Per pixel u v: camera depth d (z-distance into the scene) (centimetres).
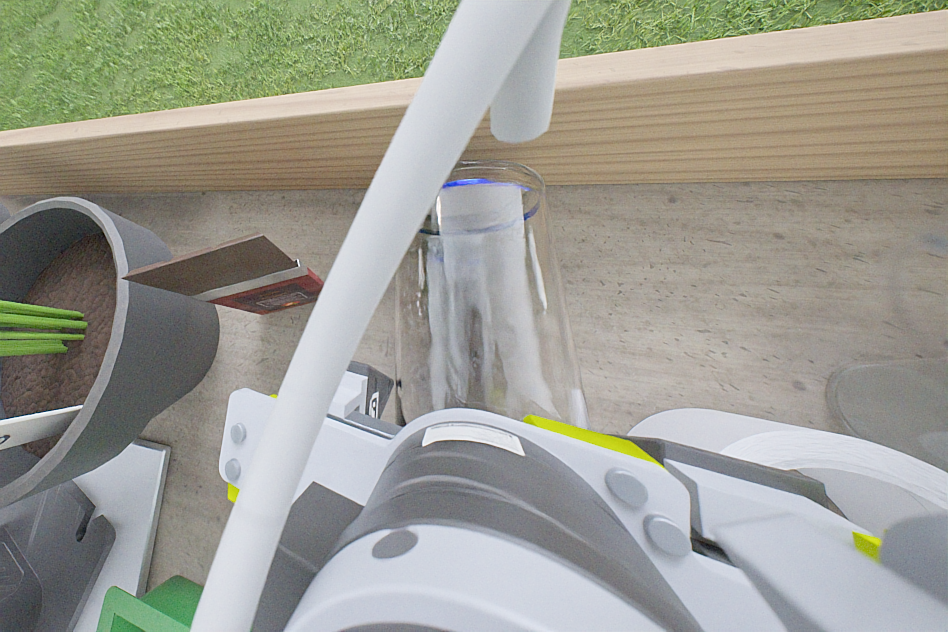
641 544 5.9
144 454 23.6
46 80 230.9
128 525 22.2
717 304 17.5
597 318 18.9
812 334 16.1
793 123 14.5
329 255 25.6
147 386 15.5
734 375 16.4
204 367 23.8
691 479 7.3
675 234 19.2
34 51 254.7
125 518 22.4
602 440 7.3
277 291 18.9
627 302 18.8
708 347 17.1
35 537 23.1
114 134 24.0
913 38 11.2
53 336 16.8
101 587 21.3
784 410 15.5
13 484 12.8
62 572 21.6
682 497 5.8
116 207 35.5
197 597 19.2
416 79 17.2
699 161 17.8
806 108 13.7
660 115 15.1
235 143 22.7
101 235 21.8
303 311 24.7
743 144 16.1
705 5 106.4
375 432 9.4
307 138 20.9
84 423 12.8
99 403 13.1
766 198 18.4
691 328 17.5
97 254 20.9
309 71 151.9
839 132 14.6
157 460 23.1
